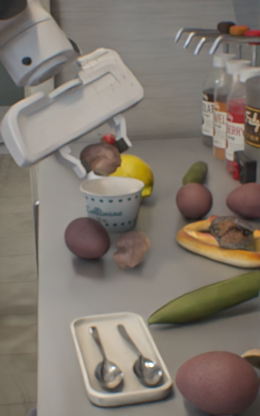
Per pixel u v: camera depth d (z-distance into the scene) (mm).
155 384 722
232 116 1397
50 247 1087
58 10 1627
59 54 915
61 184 1395
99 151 946
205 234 1076
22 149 886
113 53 984
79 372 754
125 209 1122
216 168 1479
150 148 1649
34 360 2492
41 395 715
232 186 1360
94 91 947
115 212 1119
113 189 1200
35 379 2378
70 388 726
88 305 900
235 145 1407
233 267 1002
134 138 1743
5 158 5093
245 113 1279
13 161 5011
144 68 1691
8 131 894
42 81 970
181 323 851
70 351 795
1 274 3189
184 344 804
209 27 1678
